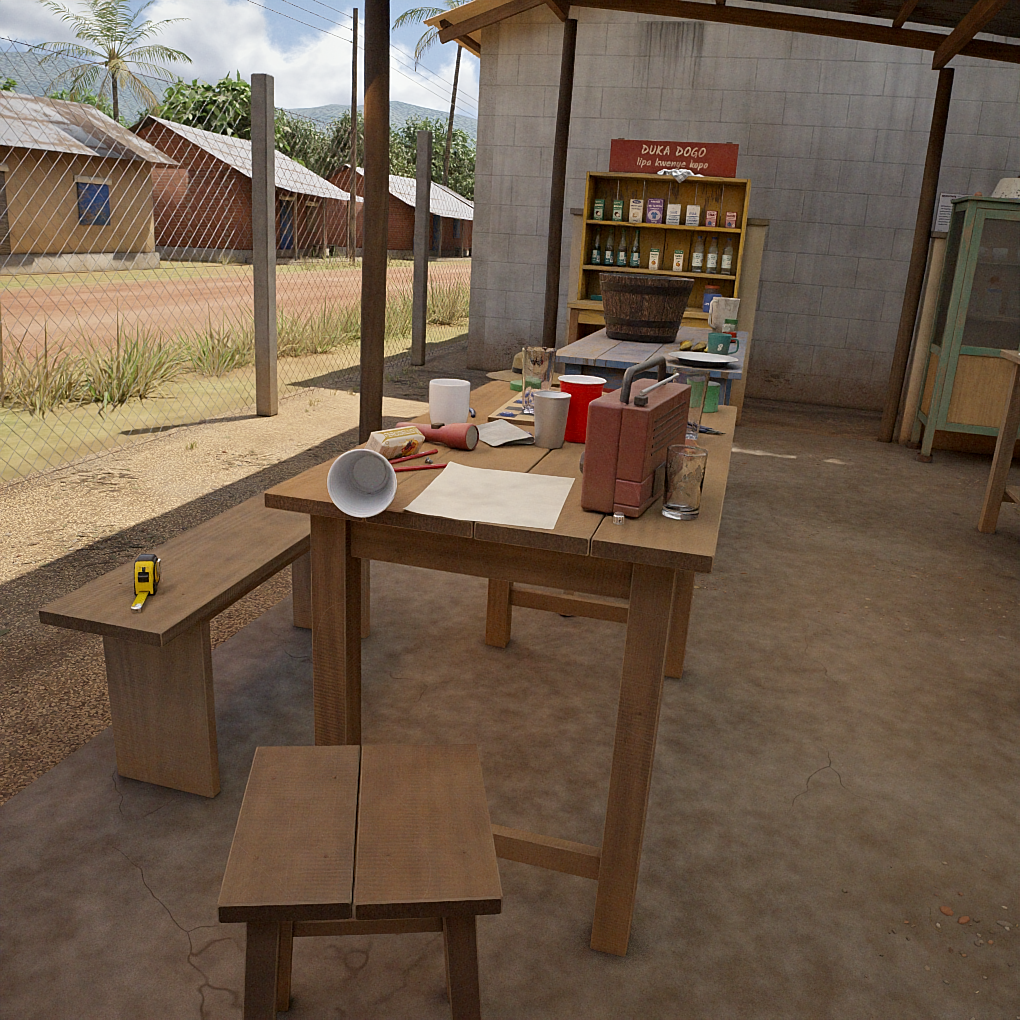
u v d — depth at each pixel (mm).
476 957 955
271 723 2017
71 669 2200
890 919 1507
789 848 1686
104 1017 1225
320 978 1326
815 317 6653
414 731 2022
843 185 6337
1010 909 1538
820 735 2098
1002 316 4868
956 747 2070
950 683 2391
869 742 2076
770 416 6209
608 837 1345
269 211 4905
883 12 4882
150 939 1374
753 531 3614
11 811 1647
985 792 1893
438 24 6554
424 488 1341
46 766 1801
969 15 4086
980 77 5893
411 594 2788
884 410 5546
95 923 1396
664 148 5366
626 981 1355
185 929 1400
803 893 1565
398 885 915
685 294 3489
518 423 1829
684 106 6481
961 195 6132
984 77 5886
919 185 6197
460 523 1207
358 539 1337
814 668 2441
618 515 1218
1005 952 1436
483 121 6913
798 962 1406
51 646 2311
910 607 2910
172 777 1746
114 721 1742
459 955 951
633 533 1188
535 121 6805
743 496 4121
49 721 1965
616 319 3533
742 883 1585
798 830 1742
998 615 2881
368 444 1471
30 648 2292
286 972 1228
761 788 1876
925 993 1349
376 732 2008
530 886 1552
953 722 2184
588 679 2312
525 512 1250
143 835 1613
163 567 1744
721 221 5416
